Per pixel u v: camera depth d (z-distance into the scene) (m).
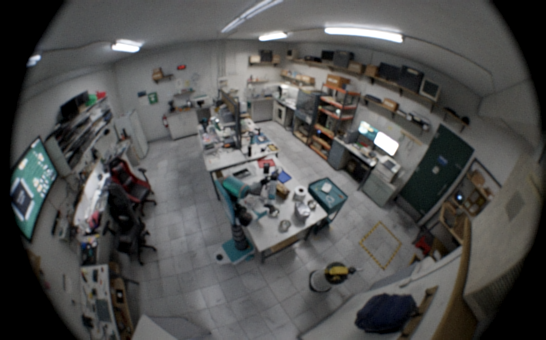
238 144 2.583
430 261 0.817
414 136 2.203
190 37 2.414
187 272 1.567
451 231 1.234
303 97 4.216
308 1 0.863
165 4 0.587
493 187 0.717
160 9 0.639
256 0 0.912
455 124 1.367
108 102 1.778
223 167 2.295
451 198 1.608
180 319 0.894
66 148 0.612
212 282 1.543
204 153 2.427
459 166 1.420
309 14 1.228
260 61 4.312
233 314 1.238
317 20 1.410
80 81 0.841
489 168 0.810
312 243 2.174
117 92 2.458
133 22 0.620
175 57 3.069
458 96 1.158
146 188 2.133
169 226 2.074
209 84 4.156
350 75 3.070
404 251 1.913
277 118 5.428
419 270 0.837
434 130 1.788
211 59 3.696
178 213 2.312
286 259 1.951
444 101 1.445
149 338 0.333
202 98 3.982
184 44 2.974
